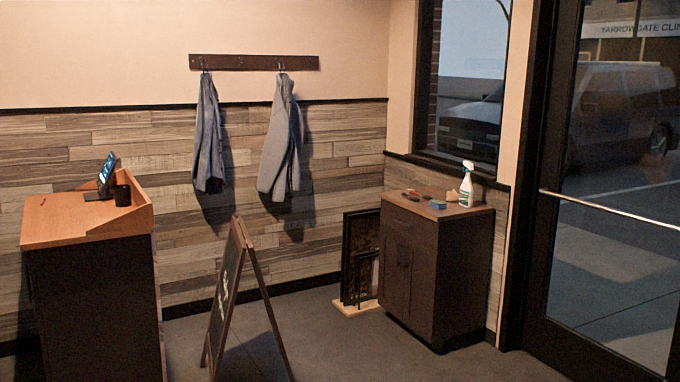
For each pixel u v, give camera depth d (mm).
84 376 2340
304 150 3749
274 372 2971
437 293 3032
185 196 3395
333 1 3604
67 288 2218
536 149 2917
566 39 2710
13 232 2954
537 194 2989
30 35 2790
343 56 3740
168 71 3177
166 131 3240
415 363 3080
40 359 3060
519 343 3227
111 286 2307
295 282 3962
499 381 2921
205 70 3284
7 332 3056
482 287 3215
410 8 3632
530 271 3100
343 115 3839
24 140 2880
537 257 3042
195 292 3586
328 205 3952
